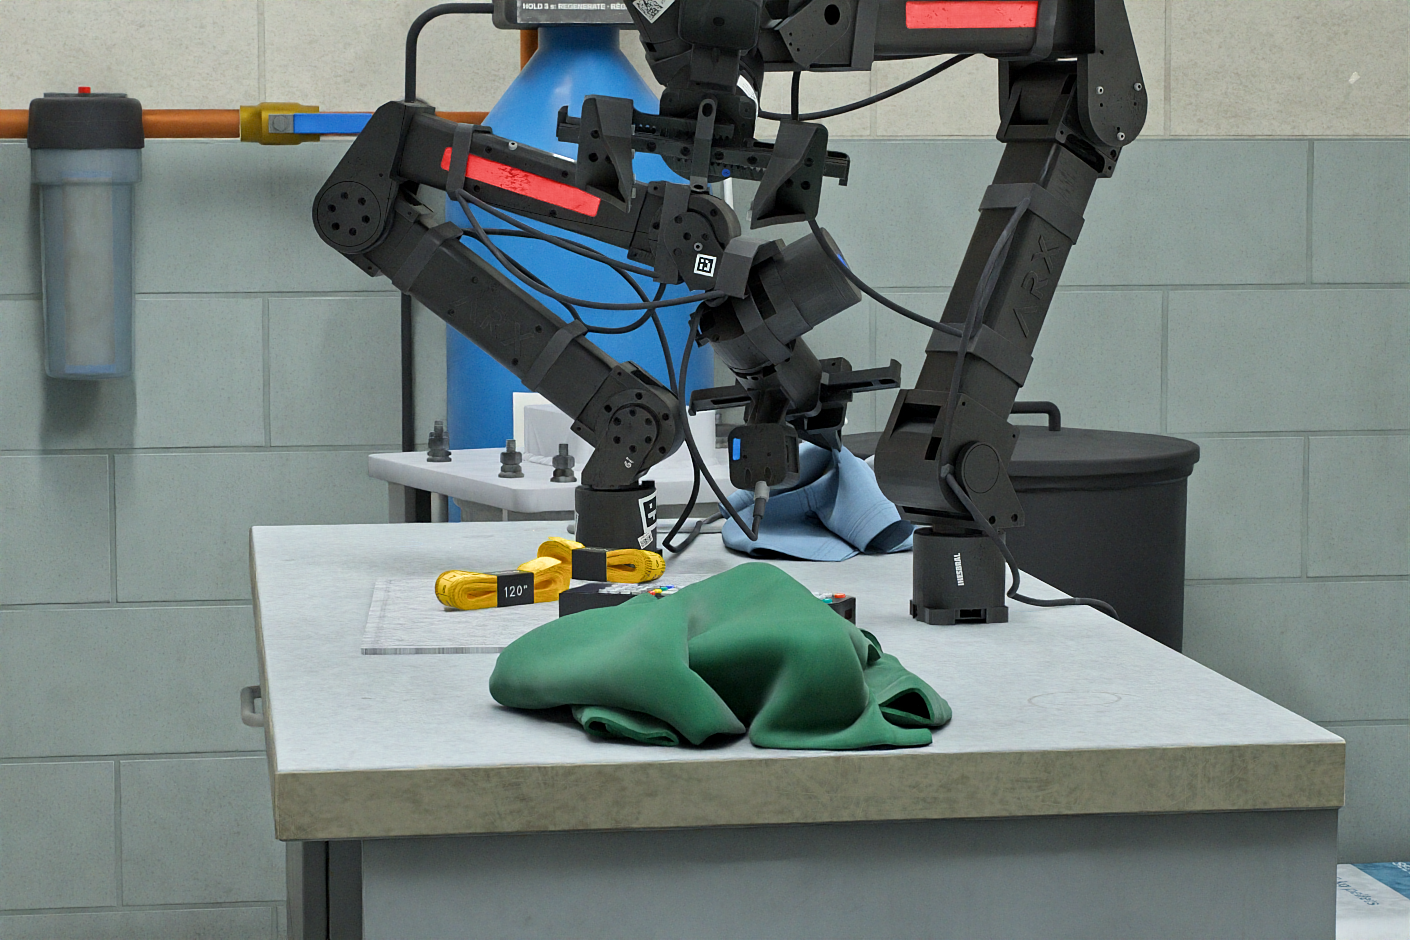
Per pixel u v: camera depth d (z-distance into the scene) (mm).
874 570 2476
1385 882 4446
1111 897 1774
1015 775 1746
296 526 2768
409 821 1701
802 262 2444
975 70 4452
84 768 4367
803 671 1740
